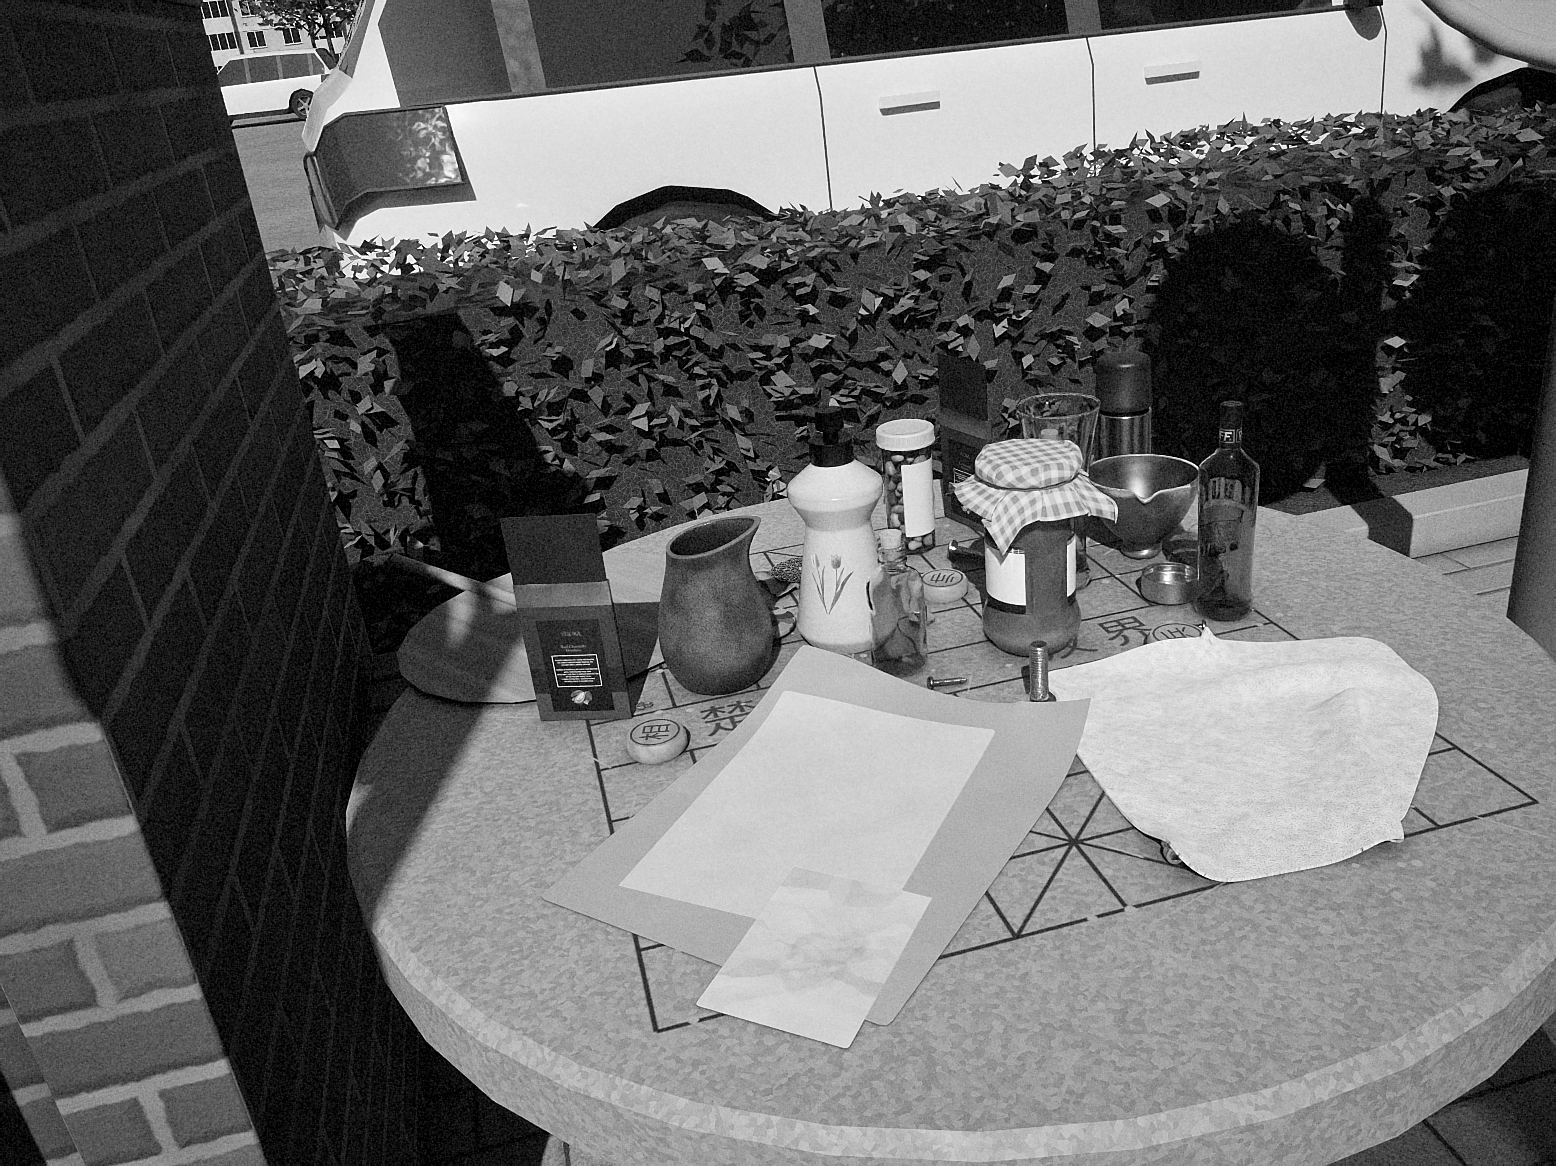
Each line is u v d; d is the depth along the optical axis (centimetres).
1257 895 62.8
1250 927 60.8
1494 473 273.9
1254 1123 51.5
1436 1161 130.1
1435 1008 54.9
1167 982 58.0
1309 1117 52.2
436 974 63.7
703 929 64.6
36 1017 76.2
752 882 67.6
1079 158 290.2
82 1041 77.5
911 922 63.3
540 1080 58.2
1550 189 257.2
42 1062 77.4
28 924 73.7
